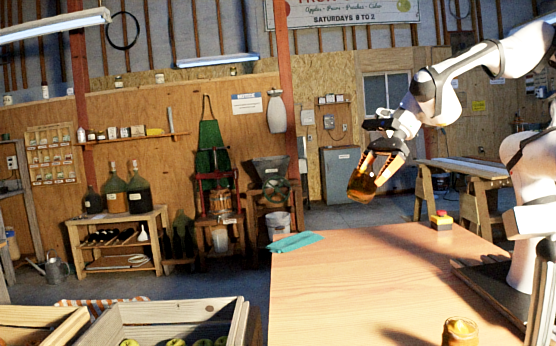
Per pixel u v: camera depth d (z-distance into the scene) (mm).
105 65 5149
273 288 979
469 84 5145
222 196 2912
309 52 5193
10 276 2807
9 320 1003
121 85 3161
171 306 1008
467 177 2533
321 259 1161
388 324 740
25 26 2474
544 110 4592
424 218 3876
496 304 726
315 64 5131
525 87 4943
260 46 5184
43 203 3280
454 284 879
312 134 5249
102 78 5162
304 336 731
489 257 943
